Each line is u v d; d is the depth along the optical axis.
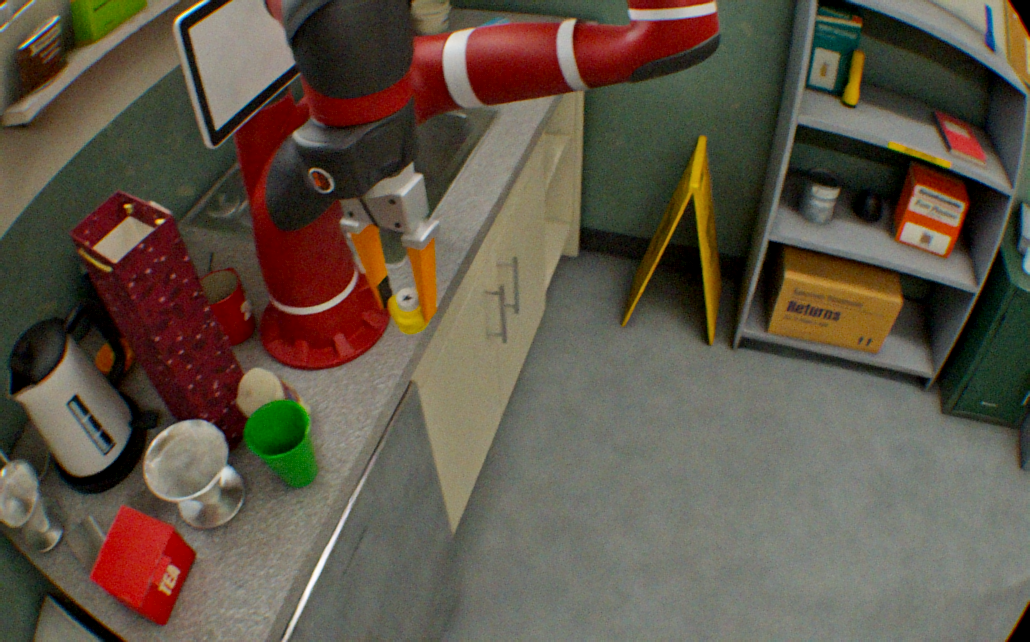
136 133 1.062
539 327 2.252
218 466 0.803
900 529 1.653
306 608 0.797
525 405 2.039
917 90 1.601
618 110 2.043
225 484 0.836
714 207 2.184
